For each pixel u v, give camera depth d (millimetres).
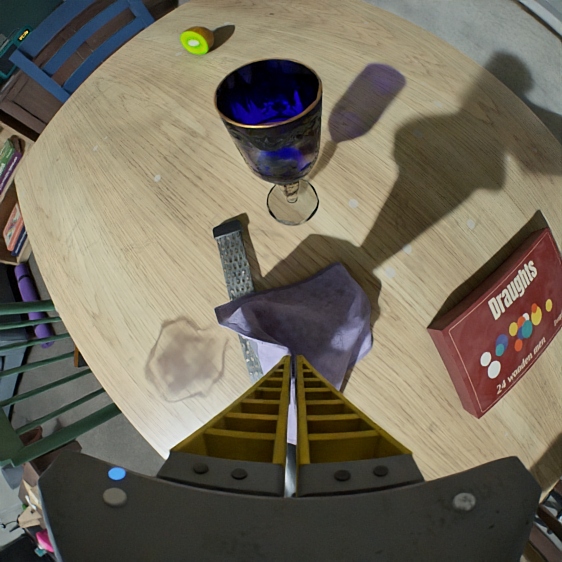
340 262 251
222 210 269
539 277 189
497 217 234
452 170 245
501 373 187
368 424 84
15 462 192
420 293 239
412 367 233
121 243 281
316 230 256
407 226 246
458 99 251
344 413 103
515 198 232
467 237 237
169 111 294
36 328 1047
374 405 233
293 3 302
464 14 235
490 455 205
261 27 299
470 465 208
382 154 256
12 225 1045
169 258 271
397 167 253
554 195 222
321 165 262
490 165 239
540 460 184
